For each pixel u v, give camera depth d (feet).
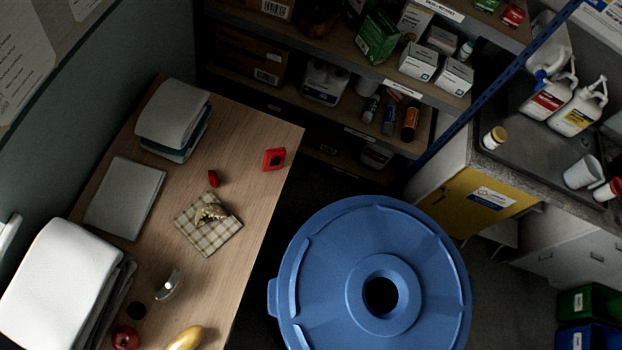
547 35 3.338
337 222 3.912
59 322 2.283
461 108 4.718
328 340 3.356
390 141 5.825
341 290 3.602
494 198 5.421
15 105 2.120
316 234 3.789
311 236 3.772
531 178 4.747
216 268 3.413
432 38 4.738
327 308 3.490
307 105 5.722
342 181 7.363
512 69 3.855
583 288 6.733
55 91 2.525
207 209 3.486
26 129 2.329
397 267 3.807
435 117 6.544
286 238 6.573
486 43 5.159
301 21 4.450
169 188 3.627
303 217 6.829
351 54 4.624
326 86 5.383
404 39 4.850
